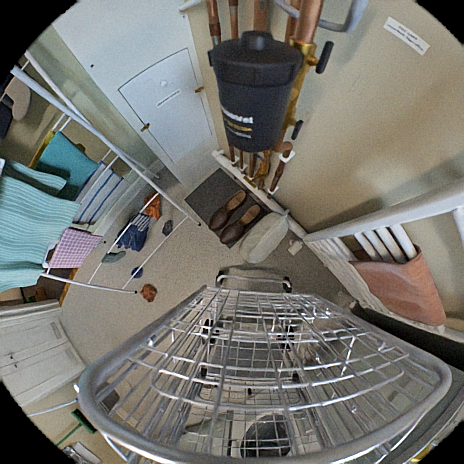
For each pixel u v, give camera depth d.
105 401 0.542
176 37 0.204
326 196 0.472
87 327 0.824
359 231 0.324
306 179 0.492
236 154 0.759
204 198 0.953
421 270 0.197
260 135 0.168
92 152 0.491
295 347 0.838
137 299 0.873
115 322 0.845
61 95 0.128
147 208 0.935
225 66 0.084
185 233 0.930
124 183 0.568
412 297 0.240
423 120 0.104
